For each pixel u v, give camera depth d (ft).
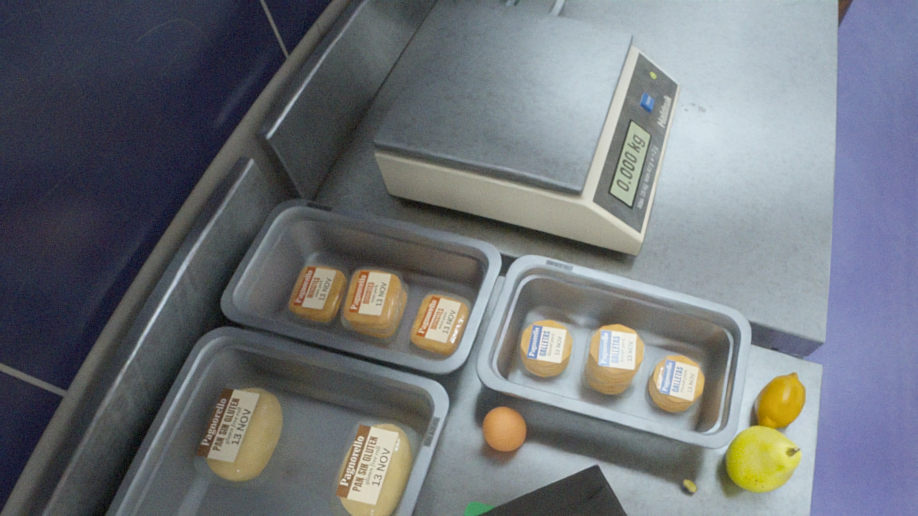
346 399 1.541
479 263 1.539
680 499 1.526
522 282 1.525
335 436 1.513
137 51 1.063
